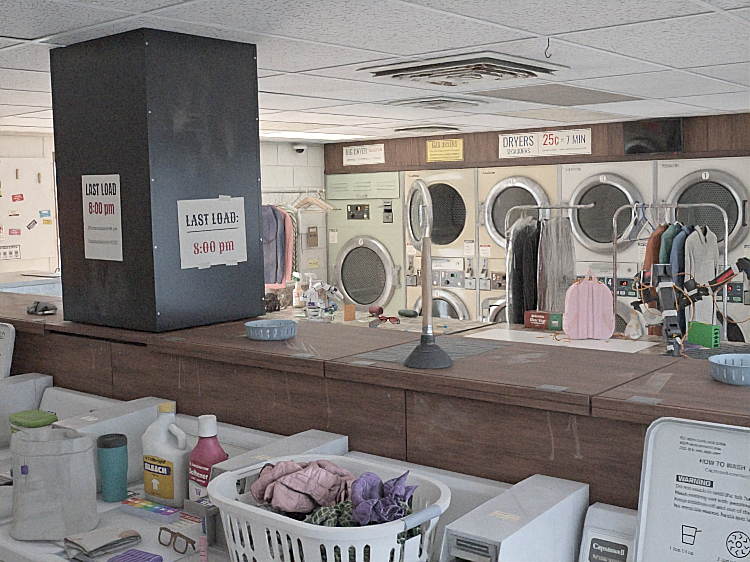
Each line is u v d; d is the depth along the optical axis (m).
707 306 5.344
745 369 1.891
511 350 2.409
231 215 3.076
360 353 2.432
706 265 5.326
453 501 2.021
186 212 2.928
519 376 2.066
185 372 2.721
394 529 1.611
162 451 2.382
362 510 1.643
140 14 2.568
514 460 2.000
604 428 1.854
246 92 3.108
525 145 7.607
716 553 1.600
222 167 3.039
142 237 2.867
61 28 2.772
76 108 3.043
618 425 1.833
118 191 2.925
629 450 1.823
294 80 4.158
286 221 7.982
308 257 8.971
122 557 2.013
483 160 7.888
